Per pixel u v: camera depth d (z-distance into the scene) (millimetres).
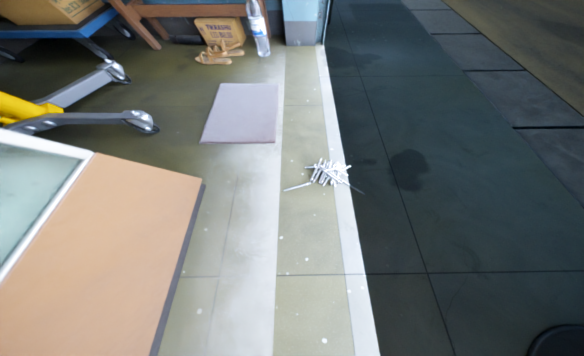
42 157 203
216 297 358
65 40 932
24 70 786
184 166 522
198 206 451
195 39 866
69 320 183
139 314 261
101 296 212
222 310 347
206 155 543
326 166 457
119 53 862
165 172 318
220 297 358
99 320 210
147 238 277
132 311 250
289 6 717
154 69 789
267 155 542
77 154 192
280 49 881
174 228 337
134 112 487
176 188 345
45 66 802
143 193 272
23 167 196
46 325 166
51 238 171
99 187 213
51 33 651
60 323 176
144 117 504
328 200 466
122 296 237
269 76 760
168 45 903
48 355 167
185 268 385
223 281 373
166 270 315
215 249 405
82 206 196
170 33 951
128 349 243
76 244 190
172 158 537
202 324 337
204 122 617
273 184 491
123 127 604
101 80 631
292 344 322
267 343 323
